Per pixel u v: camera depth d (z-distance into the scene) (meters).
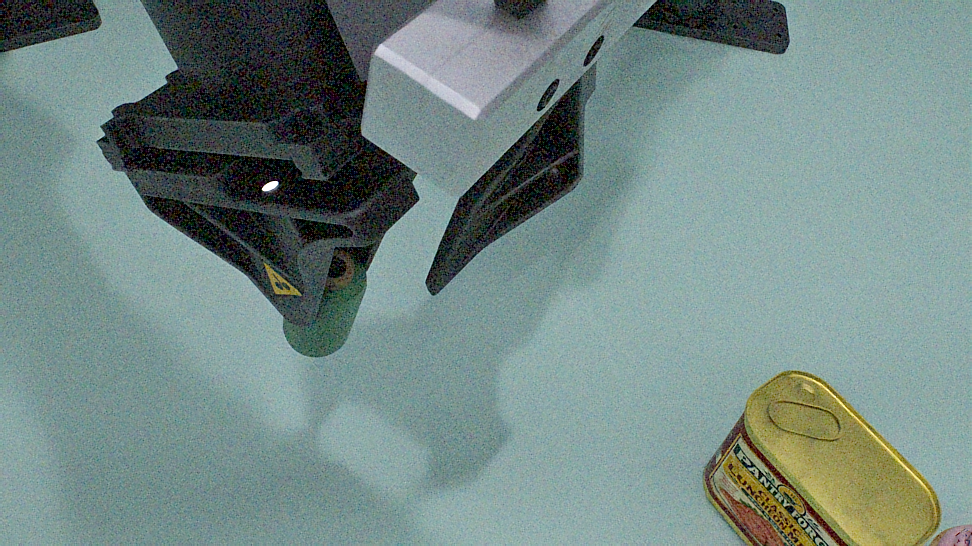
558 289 0.584
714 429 0.530
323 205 0.214
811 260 0.632
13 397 0.483
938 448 0.543
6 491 0.450
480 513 0.476
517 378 0.535
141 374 0.503
